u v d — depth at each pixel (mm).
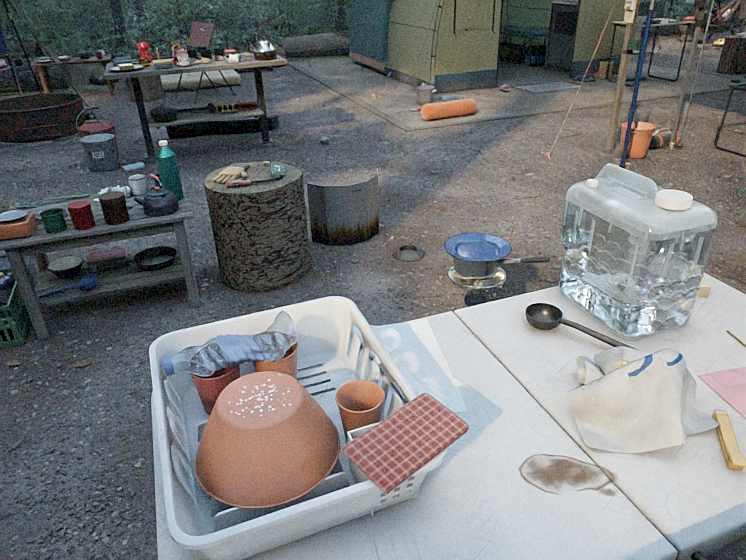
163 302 2779
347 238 3253
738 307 1183
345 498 665
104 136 4537
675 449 849
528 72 8058
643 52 3846
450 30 6669
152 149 4893
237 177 2761
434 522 750
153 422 932
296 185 2742
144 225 2443
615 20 7419
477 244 2373
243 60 4712
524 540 723
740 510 753
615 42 7567
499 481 806
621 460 833
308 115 6158
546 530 735
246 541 661
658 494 779
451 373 1018
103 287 2608
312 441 742
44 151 5201
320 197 3153
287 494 718
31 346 2474
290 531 686
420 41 7088
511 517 753
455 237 2393
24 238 2329
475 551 711
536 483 801
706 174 4175
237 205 2613
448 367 1033
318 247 3264
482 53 6944
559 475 812
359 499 701
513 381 996
